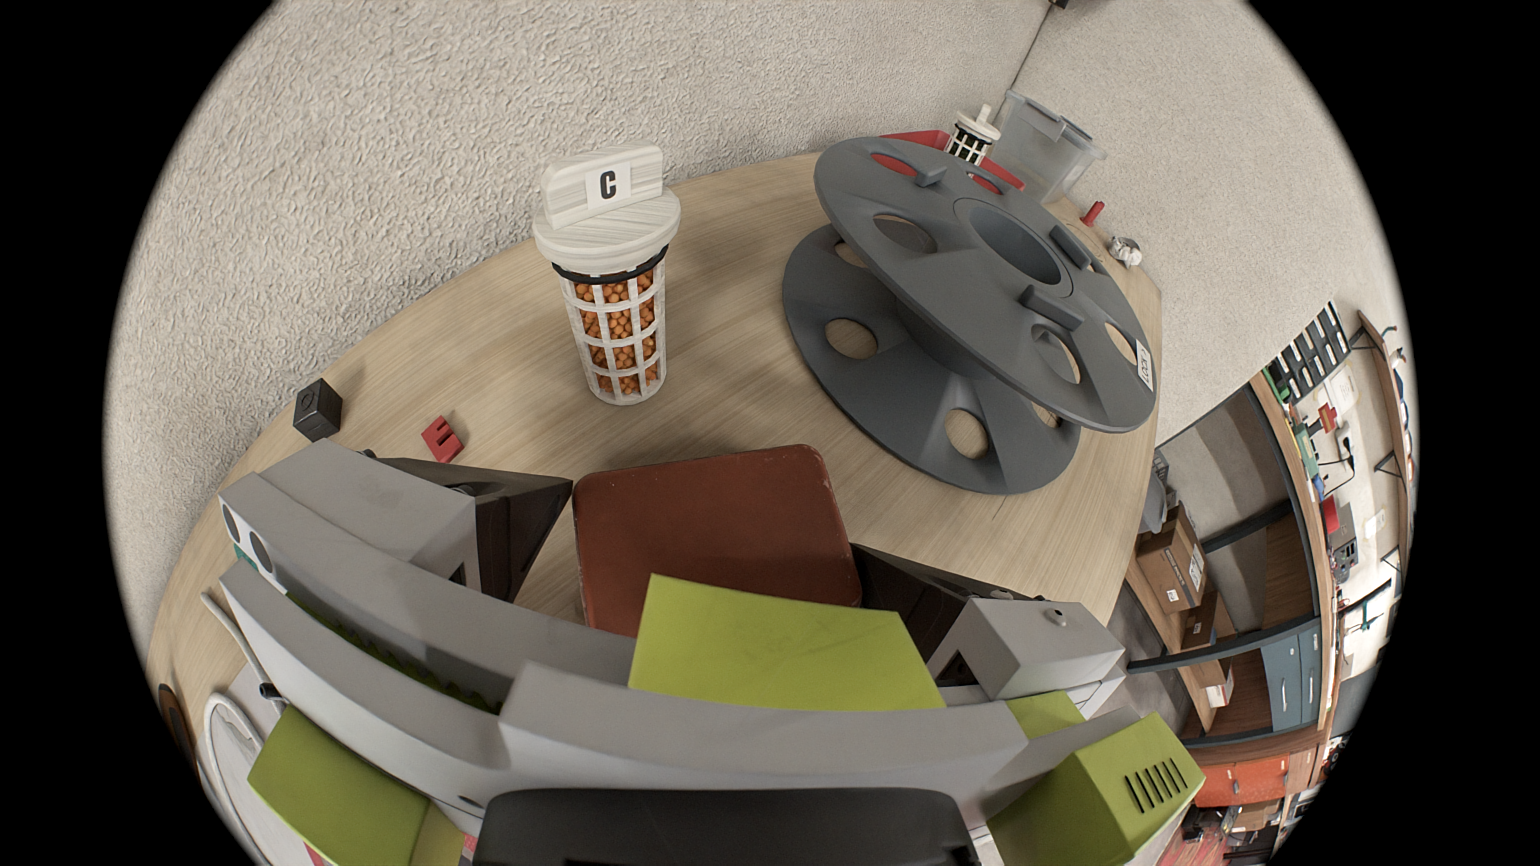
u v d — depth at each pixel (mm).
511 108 138
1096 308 146
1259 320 263
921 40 252
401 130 100
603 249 85
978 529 156
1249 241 223
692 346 172
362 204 111
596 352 131
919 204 146
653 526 110
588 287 105
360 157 92
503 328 161
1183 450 977
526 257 183
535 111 149
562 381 154
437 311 159
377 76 66
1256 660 623
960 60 303
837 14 191
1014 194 190
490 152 151
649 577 103
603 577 101
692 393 162
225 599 60
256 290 79
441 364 147
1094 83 292
